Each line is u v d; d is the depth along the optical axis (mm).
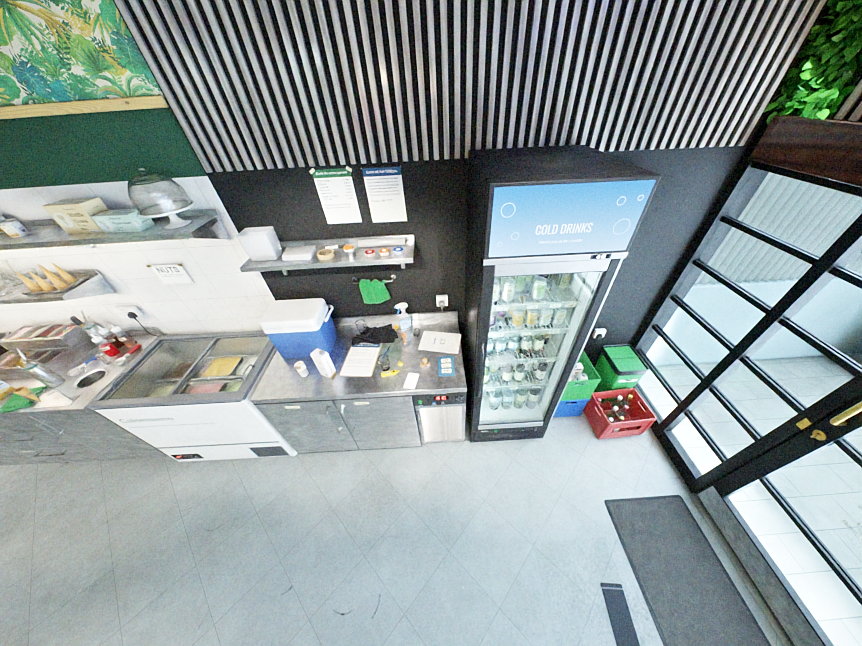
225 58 1174
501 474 2155
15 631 1584
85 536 1935
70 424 1831
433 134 1392
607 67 1261
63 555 1855
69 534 1946
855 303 2415
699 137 1462
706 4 1125
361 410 1821
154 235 1414
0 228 1528
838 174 1152
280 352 1901
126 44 1144
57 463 2338
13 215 1572
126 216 1395
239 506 2051
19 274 1617
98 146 1375
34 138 1339
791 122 1295
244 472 2235
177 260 1808
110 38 1130
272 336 1793
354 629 1561
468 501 2025
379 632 1549
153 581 1743
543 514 1945
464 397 1798
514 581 1689
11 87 1211
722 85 1305
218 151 1398
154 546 1881
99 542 1906
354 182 1544
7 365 1868
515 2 1116
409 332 2103
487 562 1762
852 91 1124
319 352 1681
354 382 1767
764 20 1161
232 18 1109
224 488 2149
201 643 1536
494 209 1014
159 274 1853
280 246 1759
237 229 1690
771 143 1379
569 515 1935
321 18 1110
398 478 2161
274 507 2039
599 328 2400
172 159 1429
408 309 2168
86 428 1872
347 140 1393
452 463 2232
